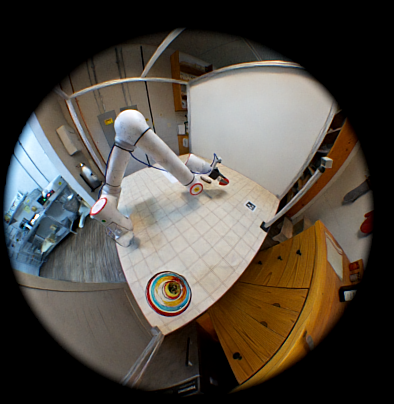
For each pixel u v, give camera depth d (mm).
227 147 762
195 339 251
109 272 817
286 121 225
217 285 294
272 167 520
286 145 331
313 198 679
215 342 287
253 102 291
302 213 926
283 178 482
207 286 295
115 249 1031
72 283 203
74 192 1026
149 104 1036
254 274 536
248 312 252
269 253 580
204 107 595
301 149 255
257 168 643
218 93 393
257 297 304
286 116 202
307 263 175
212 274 325
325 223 354
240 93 292
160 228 473
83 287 262
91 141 887
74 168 626
